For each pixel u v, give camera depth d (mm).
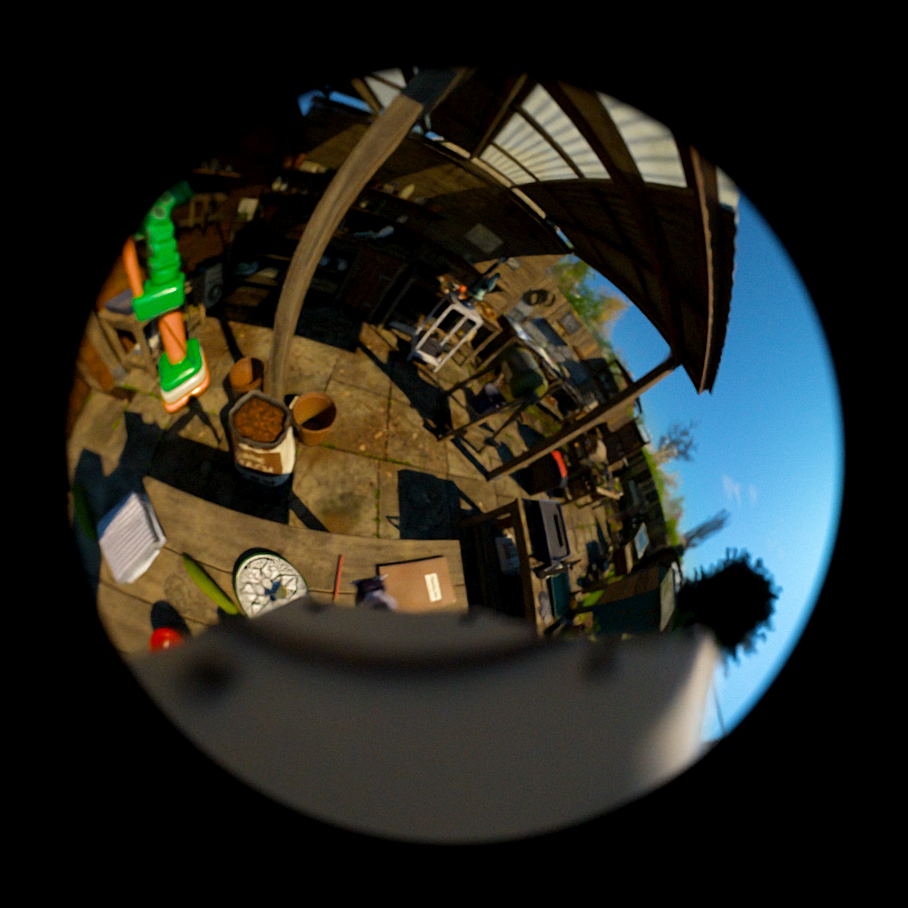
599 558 3180
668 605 732
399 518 1419
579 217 757
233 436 561
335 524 1122
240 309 978
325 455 1264
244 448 607
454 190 1000
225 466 738
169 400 361
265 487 905
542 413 4305
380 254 1397
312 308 1659
